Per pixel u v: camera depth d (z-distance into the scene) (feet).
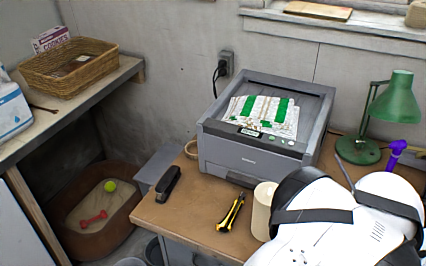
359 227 1.368
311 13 3.754
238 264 3.121
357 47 3.799
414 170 3.957
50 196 6.451
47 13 5.405
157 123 6.179
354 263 1.312
